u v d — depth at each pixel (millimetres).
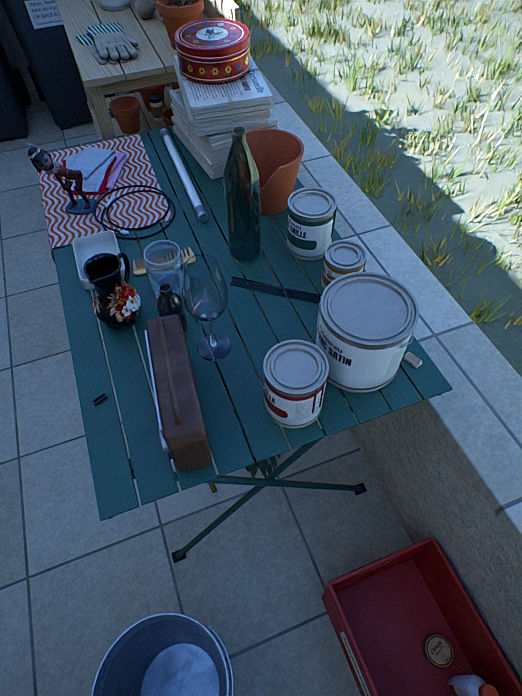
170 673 1218
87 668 1230
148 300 1028
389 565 1281
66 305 1022
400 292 824
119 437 833
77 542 1416
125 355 940
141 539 1418
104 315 932
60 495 1502
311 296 1026
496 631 1081
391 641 1245
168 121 2130
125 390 891
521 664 1022
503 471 921
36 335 1892
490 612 1080
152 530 1433
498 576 999
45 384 1752
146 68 1413
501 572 983
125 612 1304
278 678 1211
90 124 2862
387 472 1412
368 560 1374
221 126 1184
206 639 1111
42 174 1309
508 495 893
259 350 943
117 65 1426
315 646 1251
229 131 1202
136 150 1381
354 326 786
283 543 1405
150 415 859
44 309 1975
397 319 794
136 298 955
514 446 952
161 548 1402
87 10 1687
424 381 894
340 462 1553
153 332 796
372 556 1380
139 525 1442
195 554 1390
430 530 1250
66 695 1198
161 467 799
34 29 2386
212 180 1289
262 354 937
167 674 1217
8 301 2005
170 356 765
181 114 1335
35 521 1455
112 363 929
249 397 878
